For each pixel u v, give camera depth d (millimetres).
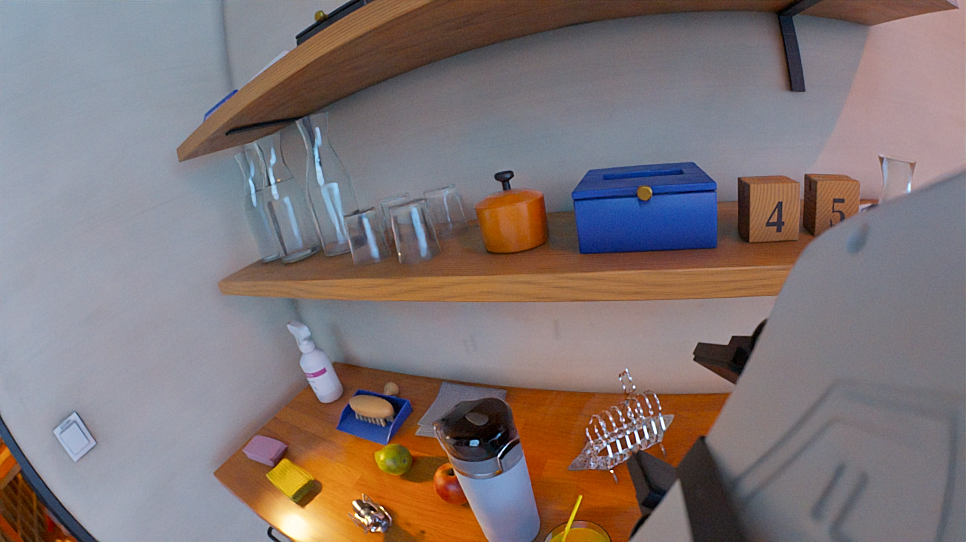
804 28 293
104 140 422
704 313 533
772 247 286
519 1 310
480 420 333
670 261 312
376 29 308
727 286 281
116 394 442
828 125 336
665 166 405
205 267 698
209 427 653
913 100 229
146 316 543
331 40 323
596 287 332
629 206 334
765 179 295
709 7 330
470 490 341
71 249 370
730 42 357
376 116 611
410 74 554
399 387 820
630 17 399
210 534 557
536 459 555
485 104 533
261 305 849
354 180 689
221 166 731
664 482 91
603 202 342
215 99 686
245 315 800
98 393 400
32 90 200
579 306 618
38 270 289
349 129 644
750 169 420
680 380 598
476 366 769
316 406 790
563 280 342
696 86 406
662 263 312
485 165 576
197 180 670
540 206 412
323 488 545
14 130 182
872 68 257
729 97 393
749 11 323
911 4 98
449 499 467
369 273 461
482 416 339
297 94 464
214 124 454
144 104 502
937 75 171
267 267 648
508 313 680
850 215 250
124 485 393
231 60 690
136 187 518
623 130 474
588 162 514
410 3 279
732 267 274
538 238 418
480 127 552
